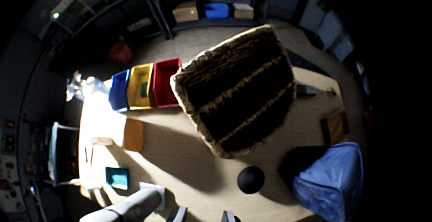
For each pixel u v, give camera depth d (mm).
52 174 606
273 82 330
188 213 418
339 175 69
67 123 1918
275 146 369
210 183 417
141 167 496
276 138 371
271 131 287
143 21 1285
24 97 934
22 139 944
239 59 276
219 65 266
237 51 241
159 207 436
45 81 1447
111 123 575
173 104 456
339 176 68
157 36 1584
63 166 1711
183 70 220
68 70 1927
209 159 431
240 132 396
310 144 314
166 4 1183
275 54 238
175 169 458
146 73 546
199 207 411
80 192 1601
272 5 852
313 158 194
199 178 430
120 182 512
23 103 930
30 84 1033
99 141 474
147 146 501
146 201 347
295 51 972
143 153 502
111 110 589
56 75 1728
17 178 627
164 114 501
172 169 461
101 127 594
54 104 1826
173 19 1362
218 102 252
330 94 275
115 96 557
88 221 156
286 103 299
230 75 342
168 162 469
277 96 256
